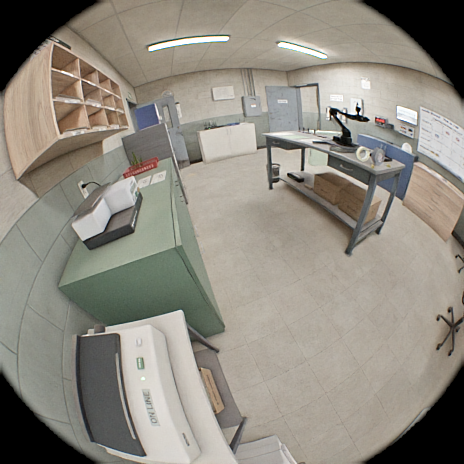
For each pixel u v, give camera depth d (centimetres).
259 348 94.0
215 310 82.4
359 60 121.2
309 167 319.7
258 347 94.7
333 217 184.4
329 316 100.1
